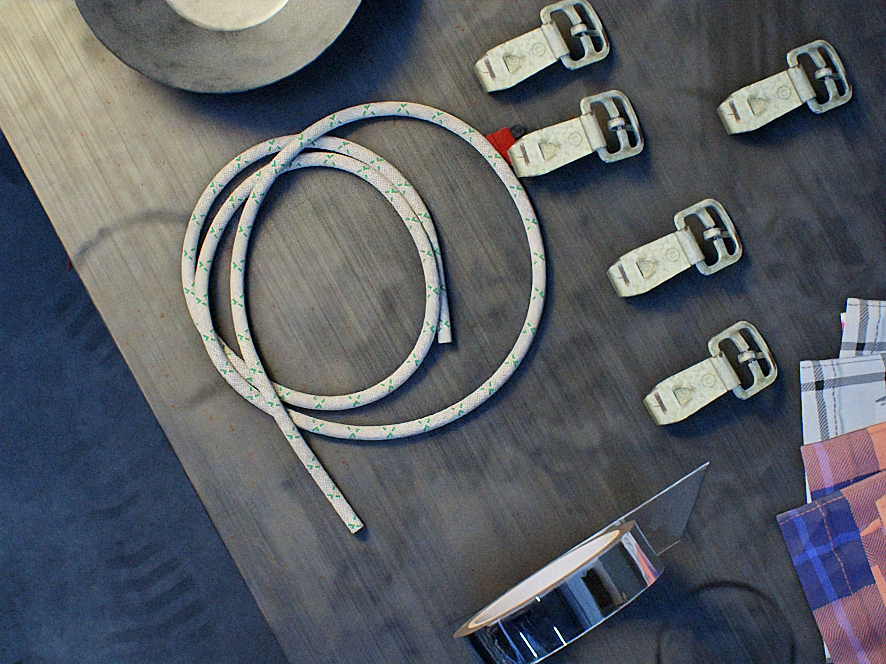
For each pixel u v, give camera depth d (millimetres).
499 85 974
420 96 985
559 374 980
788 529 975
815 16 986
